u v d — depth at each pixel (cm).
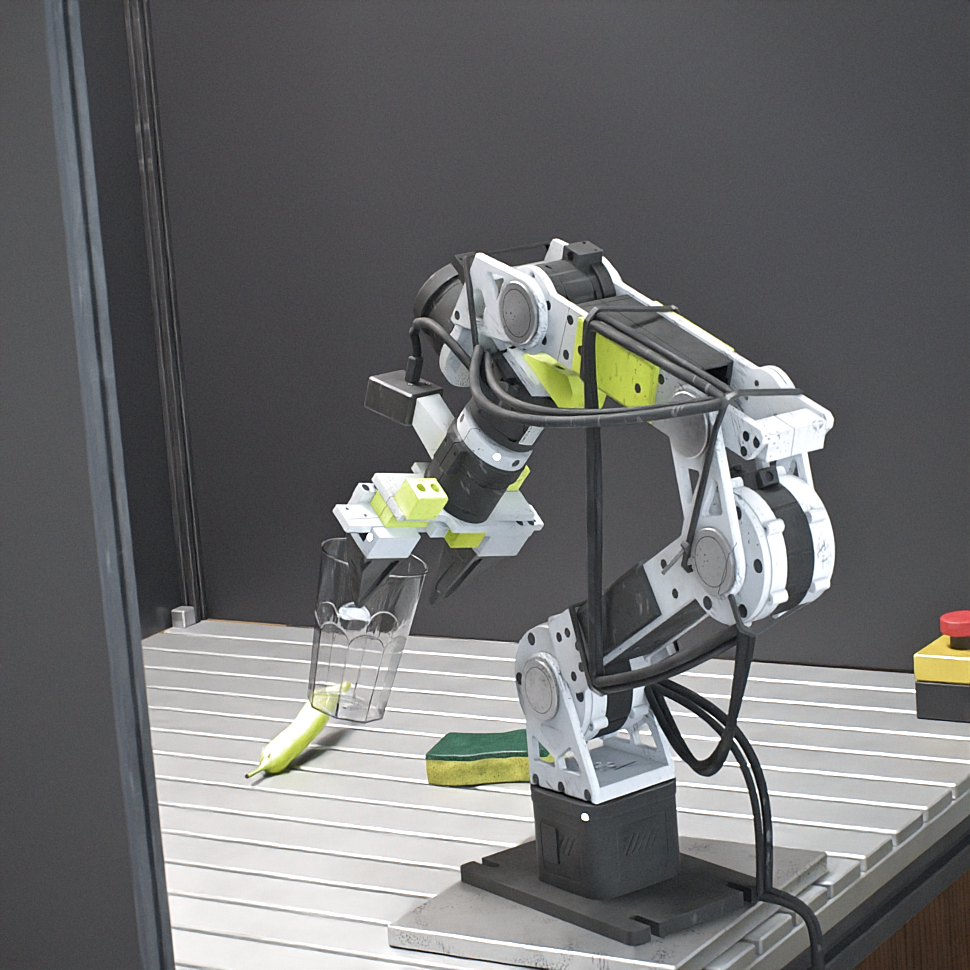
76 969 142.4
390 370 284.9
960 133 247.1
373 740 253.9
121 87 292.3
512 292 196.7
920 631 258.3
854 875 210.7
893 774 230.8
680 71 260.9
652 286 266.7
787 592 183.6
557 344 195.2
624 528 273.4
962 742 237.4
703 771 192.6
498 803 233.0
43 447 136.9
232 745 256.4
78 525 136.7
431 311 207.2
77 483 136.2
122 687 138.0
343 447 289.8
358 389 287.5
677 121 262.0
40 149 133.5
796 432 181.4
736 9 256.6
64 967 142.8
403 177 279.7
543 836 204.1
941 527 255.2
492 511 210.5
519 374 201.1
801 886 205.8
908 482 256.2
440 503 204.4
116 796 138.7
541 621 280.7
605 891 200.5
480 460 204.4
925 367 253.1
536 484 278.0
